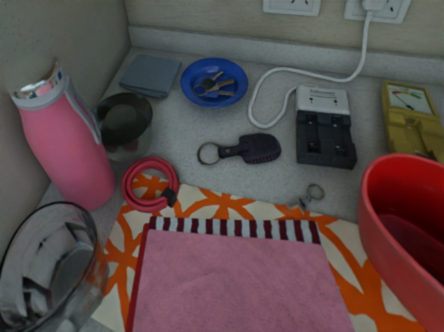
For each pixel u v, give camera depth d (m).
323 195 0.377
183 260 0.340
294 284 0.316
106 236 0.374
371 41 0.495
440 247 0.337
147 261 0.344
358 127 0.449
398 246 0.261
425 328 0.307
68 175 0.345
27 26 0.375
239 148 0.434
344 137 0.421
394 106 0.442
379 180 0.325
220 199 0.394
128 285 0.331
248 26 0.553
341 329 0.301
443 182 0.310
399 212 0.348
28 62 0.305
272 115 0.487
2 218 0.357
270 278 0.320
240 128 0.475
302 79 0.536
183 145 0.464
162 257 0.345
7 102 0.355
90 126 0.340
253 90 0.525
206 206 0.389
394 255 0.269
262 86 0.534
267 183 0.404
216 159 0.441
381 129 0.441
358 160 0.410
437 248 0.336
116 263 0.348
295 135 0.454
